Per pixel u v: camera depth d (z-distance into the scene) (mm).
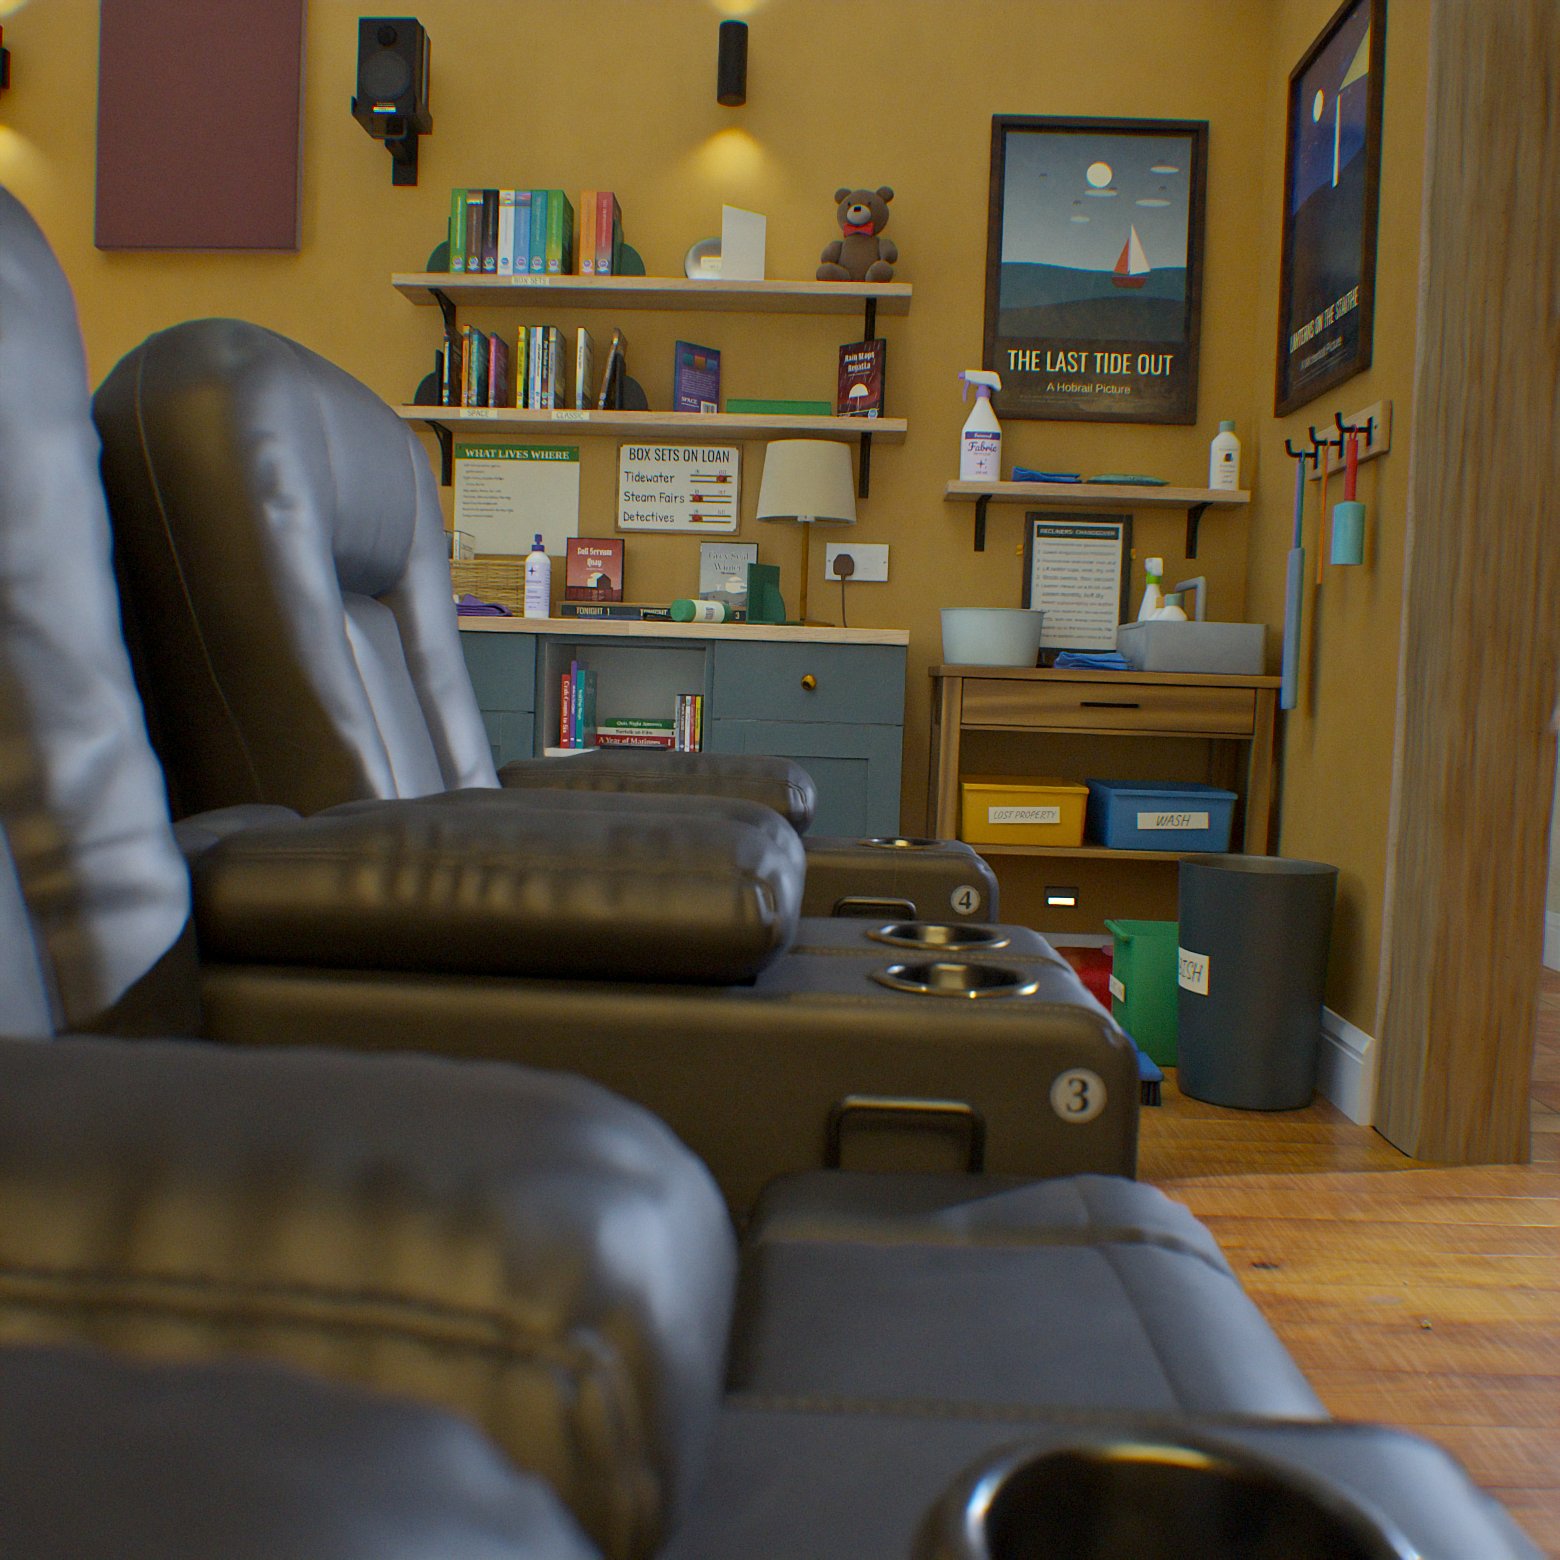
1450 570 2318
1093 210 3441
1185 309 3448
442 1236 290
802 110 3461
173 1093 328
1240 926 2603
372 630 1510
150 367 1248
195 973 893
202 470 1229
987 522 3508
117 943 837
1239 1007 2616
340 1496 180
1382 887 2543
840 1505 362
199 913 956
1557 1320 1756
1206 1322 702
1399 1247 1985
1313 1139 2468
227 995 960
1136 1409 613
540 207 3327
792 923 971
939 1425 404
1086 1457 387
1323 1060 2751
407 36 3317
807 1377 633
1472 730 2311
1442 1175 2294
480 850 963
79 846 824
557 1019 952
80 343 915
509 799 1158
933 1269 753
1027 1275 750
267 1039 960
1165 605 3168
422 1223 291
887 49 3444
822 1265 756
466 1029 955
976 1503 358
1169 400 3463
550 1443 272
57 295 891
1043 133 3434
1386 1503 369
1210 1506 384
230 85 3466
